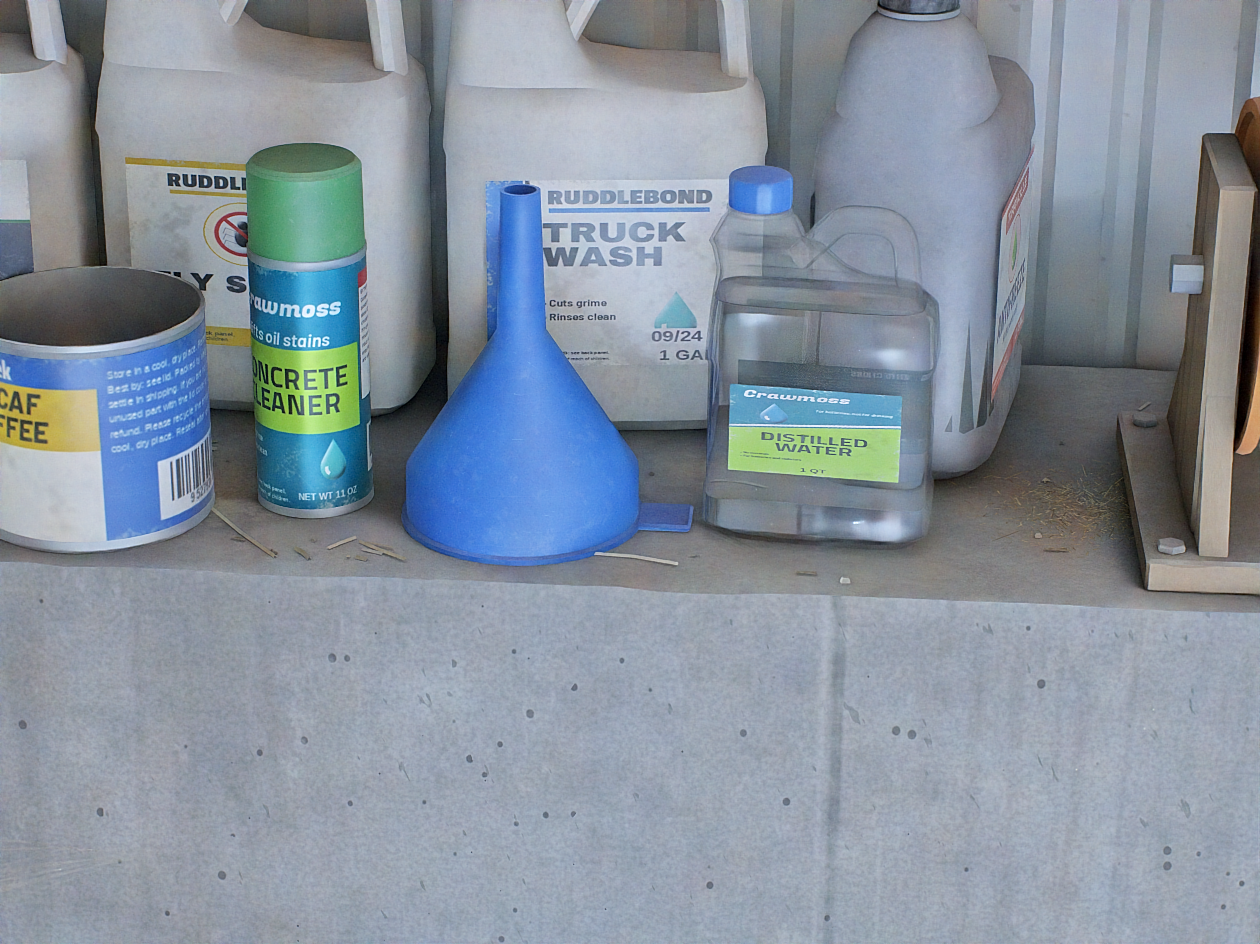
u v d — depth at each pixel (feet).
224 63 5.677
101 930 5.573
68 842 5.503
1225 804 5.278
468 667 5.293
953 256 5.431
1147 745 5.245
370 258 5.752
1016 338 5.915
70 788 5.458
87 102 5.915
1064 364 6.364
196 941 5.565
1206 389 5.151
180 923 5.553
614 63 5.689
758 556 5.313
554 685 5.294
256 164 5.251
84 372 5.171
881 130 5.377
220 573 5.268
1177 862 5.332
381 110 5.647
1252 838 5.301
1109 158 6.180
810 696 5.261
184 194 5.750
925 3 5.317
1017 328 5.914
